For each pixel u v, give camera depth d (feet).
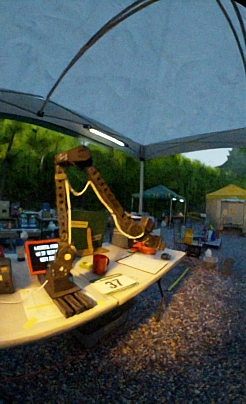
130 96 3.762
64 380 1.235
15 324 0.841
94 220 3.583
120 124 4.956
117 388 1.180
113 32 1.577
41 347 2.029
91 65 2.434
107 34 1.615
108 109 4.120
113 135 5.225
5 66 1.535
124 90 3.490
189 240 8.575
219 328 2.463
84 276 2.237
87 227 3.502
